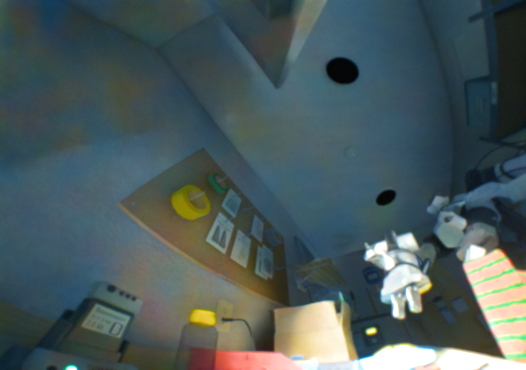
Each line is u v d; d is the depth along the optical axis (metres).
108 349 0.092
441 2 0.442
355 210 1.830
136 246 0.317
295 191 1.680
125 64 0.497
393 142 1.344
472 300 0.876
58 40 0.214
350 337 0.423
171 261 0.380
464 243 0.248
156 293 0.287
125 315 0.137
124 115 0.438
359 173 1.551
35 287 0.112
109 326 0.112
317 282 1.253
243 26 0.401
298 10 0.126
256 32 0.353
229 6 0.323
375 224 1.979
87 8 0.289
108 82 0.392
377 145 1.373
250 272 0.625
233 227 0.711
